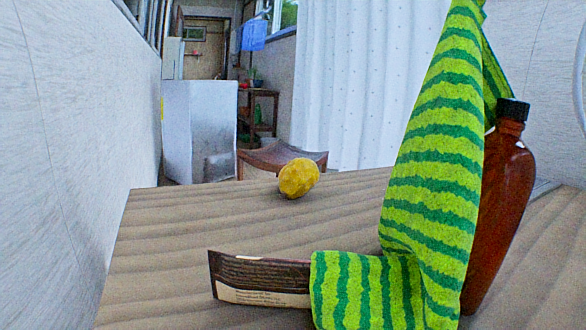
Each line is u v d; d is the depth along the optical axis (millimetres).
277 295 209
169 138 2036
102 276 384
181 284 235
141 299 202
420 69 1193
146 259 261
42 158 236
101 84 475
